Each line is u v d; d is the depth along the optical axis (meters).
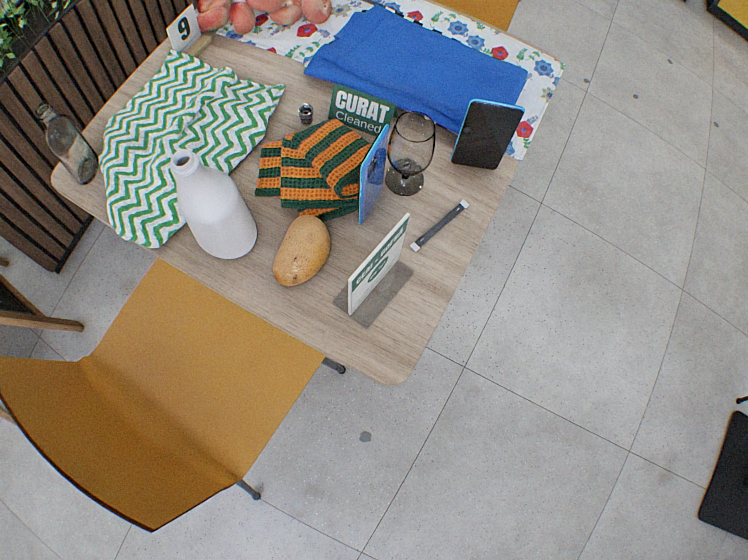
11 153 0.973
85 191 0.726
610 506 1.326
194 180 0.554
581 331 1.483
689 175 1.702
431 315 0.701
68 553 1.166
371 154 0.582
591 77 1.803
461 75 0.802
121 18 1.084
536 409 1.406
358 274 0.557
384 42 0.819
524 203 1.598
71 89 1.071
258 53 0.823
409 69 0.803
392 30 0.832
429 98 0.779
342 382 1.399
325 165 0.703
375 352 0.681
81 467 0.587
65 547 1.171
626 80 1.823
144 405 0.903
